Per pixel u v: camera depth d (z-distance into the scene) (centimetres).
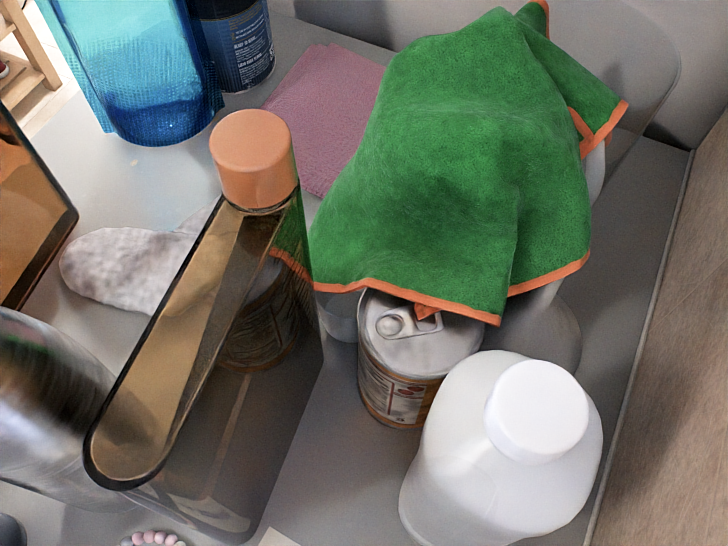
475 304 33.2
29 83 172.3
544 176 33.5
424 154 33.0
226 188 23.7
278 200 24.2
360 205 37.1
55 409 25.4
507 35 33.1
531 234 36.0
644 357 43.3
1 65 171.4
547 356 41.3
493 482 22.3
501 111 33.2
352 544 38.0
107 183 51.9
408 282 34.2
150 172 52.6
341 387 43.1
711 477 26.0
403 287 34.0
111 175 52.4
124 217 50.2
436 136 32.9
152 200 51.1
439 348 33.5
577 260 35.2
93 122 55.4
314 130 53.8
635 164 53.5
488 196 32.6
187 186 51.8
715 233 39.1
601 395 42.9
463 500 22.7
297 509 39.0
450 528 28.8
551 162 32.6
